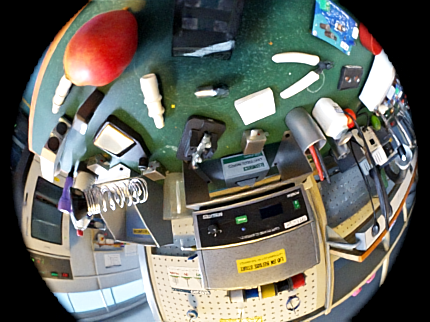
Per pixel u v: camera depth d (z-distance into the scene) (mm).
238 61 117
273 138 281
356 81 90
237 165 309
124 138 170
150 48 82
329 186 437
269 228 206
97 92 95
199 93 140
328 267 238
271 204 225
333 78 117
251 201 240
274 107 179
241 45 97
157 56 94
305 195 210
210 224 241
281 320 185
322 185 453
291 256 168
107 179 307
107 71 52
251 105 173
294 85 144
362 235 132
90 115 88
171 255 509
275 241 192
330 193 422
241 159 314
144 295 1567
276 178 546
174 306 326
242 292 274
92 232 1267
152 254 490
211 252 215
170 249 525
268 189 238
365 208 291
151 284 419
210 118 199
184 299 344
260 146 252
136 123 174
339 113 137
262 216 219
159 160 286
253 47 99
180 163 317
